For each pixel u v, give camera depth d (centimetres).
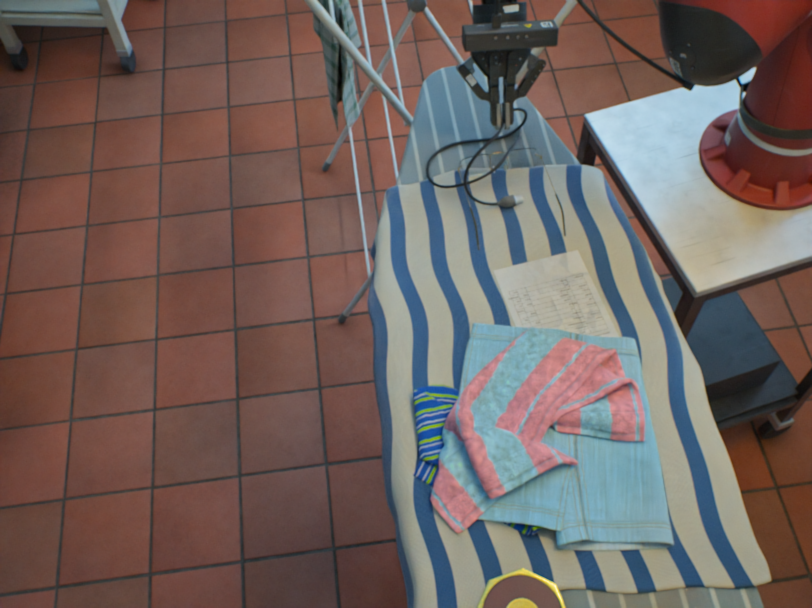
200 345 218.2
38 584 187.2
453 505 102.4
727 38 99.0
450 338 115.6
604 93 261.8
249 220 239.2
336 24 140.0
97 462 202.0
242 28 281.7
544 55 271.3
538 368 109.9
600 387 108.1
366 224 237.4
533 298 118.6
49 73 272.7
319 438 203.8
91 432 206.1
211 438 204.5
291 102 263.1
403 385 111.7
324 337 218.5
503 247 123.4
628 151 136.7
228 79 269.5
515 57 120.6
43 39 281.3
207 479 199.3
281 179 246.8
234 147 253.9
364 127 257.1
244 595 185.0
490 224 125.7
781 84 117.8
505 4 116.5
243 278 228.8
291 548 190.0
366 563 187.8
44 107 264.7
